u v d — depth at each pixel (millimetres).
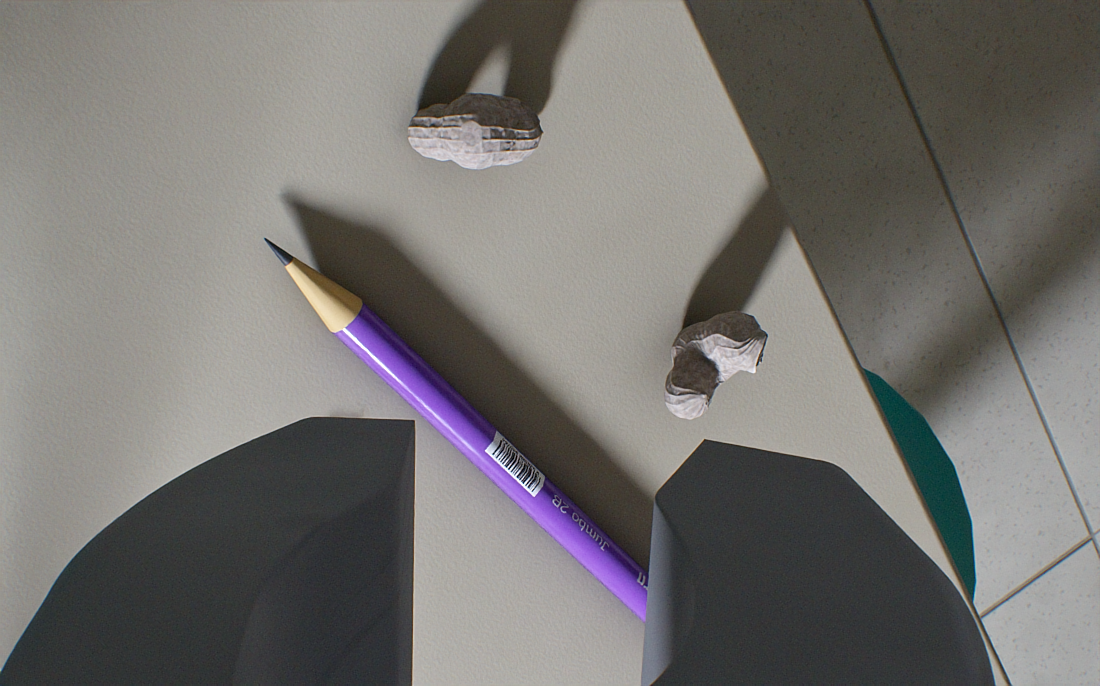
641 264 462
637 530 485
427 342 448
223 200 419
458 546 467
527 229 448
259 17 410
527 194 445
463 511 465
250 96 414
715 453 188
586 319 461
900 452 508
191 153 413
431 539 464
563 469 471
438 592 469
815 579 152
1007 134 1368
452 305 447
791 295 480
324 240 431
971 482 1454
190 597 143
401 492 174
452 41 427
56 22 395
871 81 1314
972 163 1365
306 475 172
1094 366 1462
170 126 410
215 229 421
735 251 470
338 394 443
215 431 435
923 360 1402
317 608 160
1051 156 1388
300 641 158
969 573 906
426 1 422
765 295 477
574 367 464
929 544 520
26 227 405
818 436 496
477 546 469
